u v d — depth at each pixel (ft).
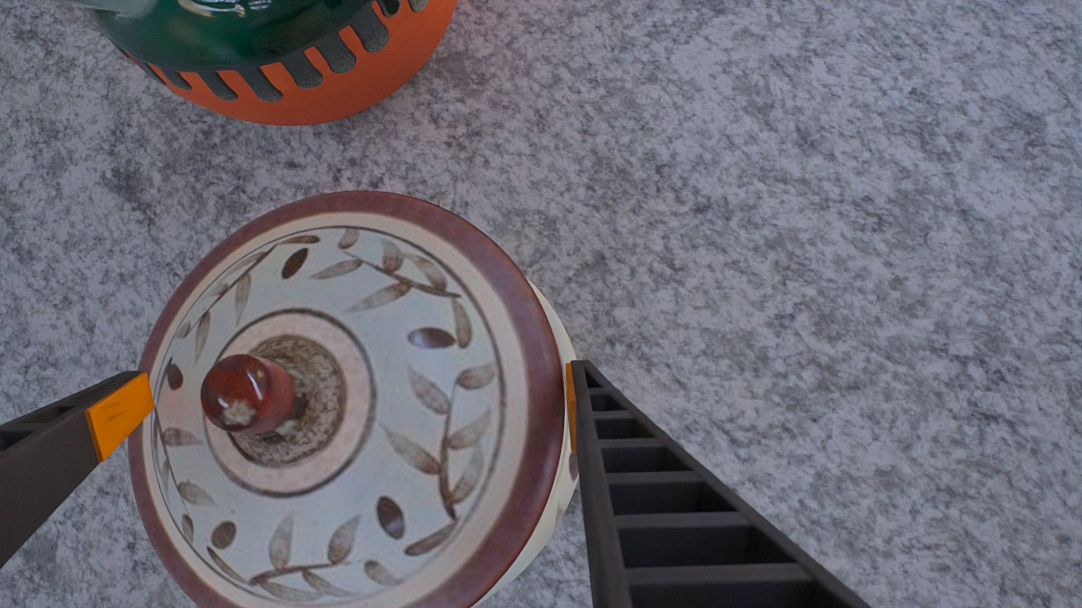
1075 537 0.632
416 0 0.644
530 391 0.463
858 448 0.681
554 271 0.771
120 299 0.856
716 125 0.777
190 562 0.474
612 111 0.802
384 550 0.427
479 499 0.443
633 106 0.799
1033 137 0.717
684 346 0.730
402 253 0.479
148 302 0.848
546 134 0.809
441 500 0.431
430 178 0.821
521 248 0.784
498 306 0.478
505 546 0.448
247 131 0.878
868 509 0.667
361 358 0.429
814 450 0.687
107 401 0.422
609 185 0.783
